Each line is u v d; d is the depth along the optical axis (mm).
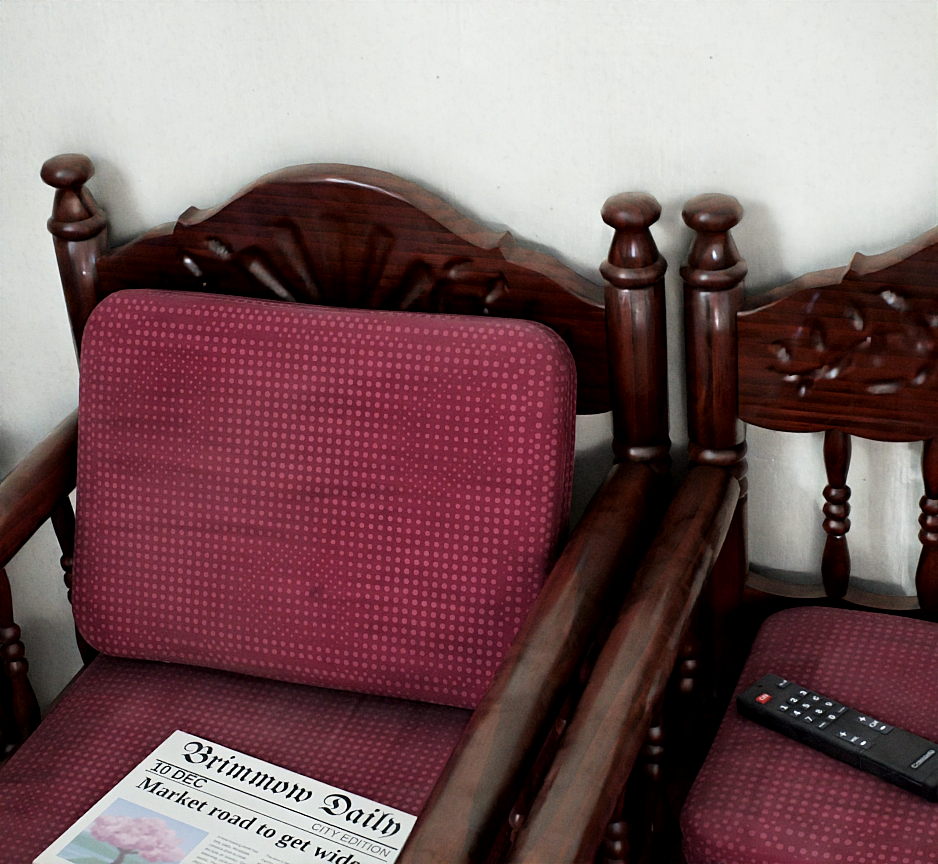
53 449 1877
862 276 1628
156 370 1809
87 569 1861
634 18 1650
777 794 1545
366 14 1731
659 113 1684
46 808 1717
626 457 1768
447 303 1772
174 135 1858
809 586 1822
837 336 1662
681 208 1720
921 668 1663
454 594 1727
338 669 1776
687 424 1758
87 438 1848
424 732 1759
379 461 1740
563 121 1717
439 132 1763
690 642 1732
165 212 1905
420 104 1756
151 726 1799
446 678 1740
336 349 1746
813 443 1790
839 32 1597
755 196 1691
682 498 1711
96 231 1871
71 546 1927
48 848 1655
